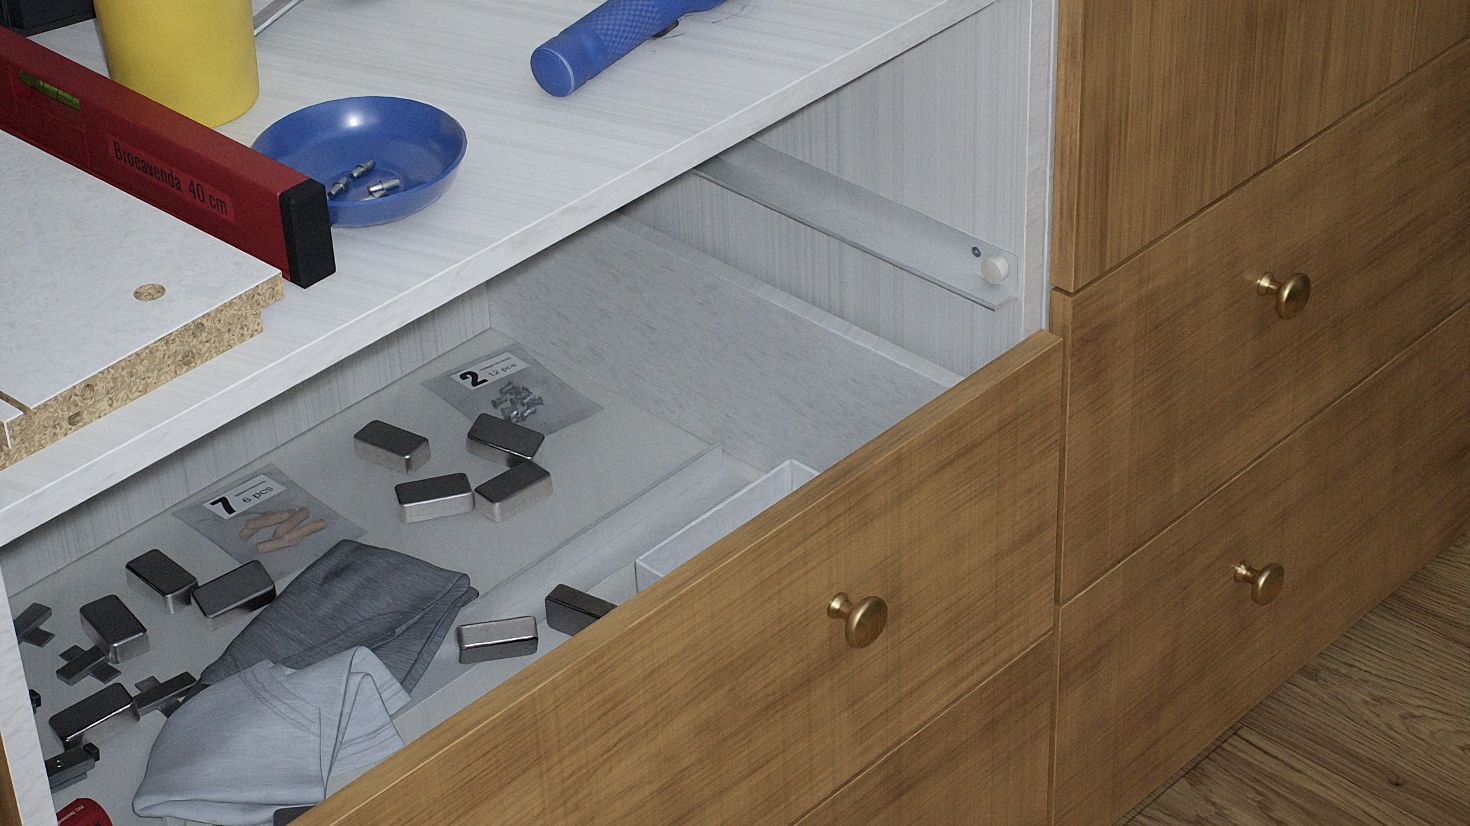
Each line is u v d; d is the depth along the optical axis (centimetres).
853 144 188.3
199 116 155.5
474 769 157.4
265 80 160.7
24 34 165.5
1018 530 189.8
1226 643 218.3
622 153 152.9
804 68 159.8
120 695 184.8
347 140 152.6
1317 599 227.0
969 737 195.4
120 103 148.7
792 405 200.1
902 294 191.4
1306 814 227.0
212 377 137.1
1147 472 199.5
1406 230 214.2
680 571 166.7
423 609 189.8
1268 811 227.4
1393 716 236.0
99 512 199.9
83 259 140.3
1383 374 220.5
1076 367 187.4
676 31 163.8
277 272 138.8
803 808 183.5
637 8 159.7
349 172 151.1
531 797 162.1
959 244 185.2
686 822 174.4
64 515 197.7
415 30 165.0
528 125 155.7
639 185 152.4
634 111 156.5
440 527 201.9
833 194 191.6
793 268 198.1
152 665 190.8
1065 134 177.9
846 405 196.0
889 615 182.2
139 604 196.0
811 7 165.6
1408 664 241.1
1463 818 226.1
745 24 164.2
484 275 146.3
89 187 145.9
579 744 163.5
